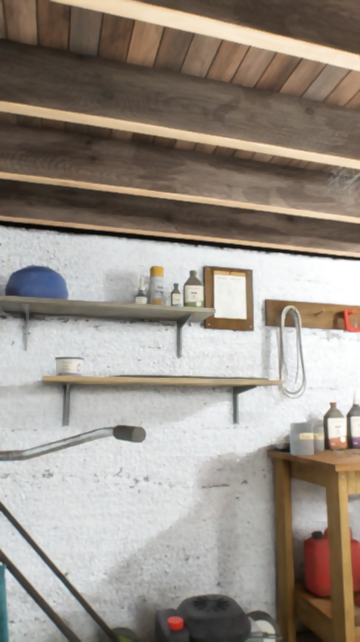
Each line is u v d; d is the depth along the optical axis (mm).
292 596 1984
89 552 1904
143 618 1924
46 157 1635
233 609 1549
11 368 1950
